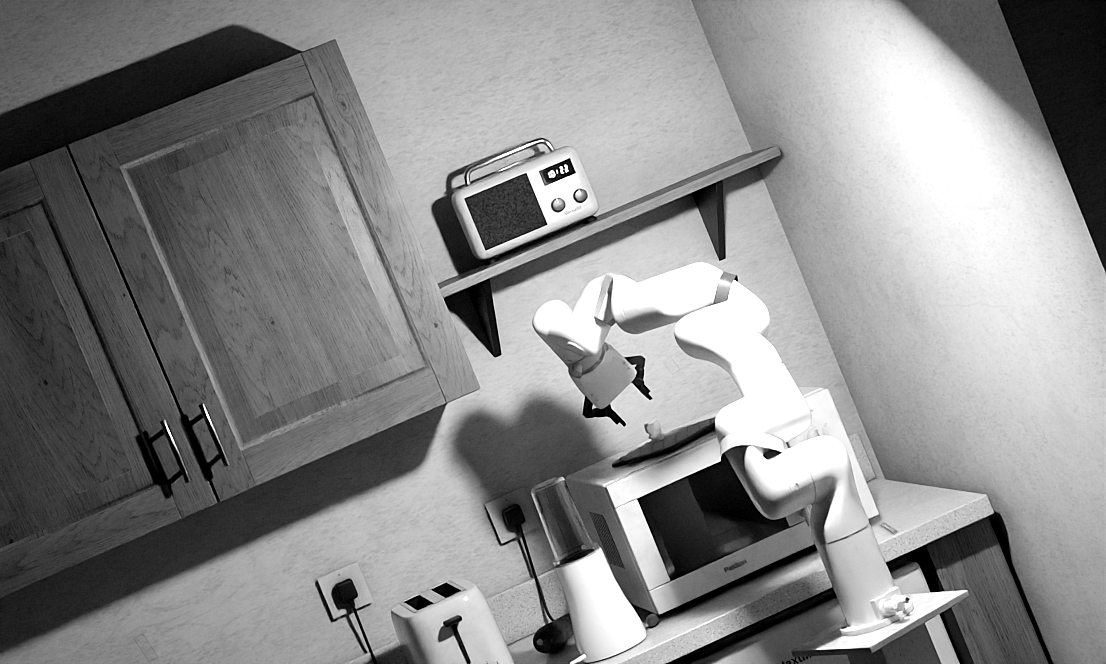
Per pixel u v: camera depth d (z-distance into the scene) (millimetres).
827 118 4820
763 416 4256
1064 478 4435
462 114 5210
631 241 5278
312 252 4824
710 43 5303
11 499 4708
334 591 5135
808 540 4870
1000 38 3949
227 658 5103
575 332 4649
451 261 5202
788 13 4790
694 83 5309
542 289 5240
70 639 5042
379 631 5165
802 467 4233
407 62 5188
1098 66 3937
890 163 4604
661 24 5296
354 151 4841
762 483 4220
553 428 5241
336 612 5136
